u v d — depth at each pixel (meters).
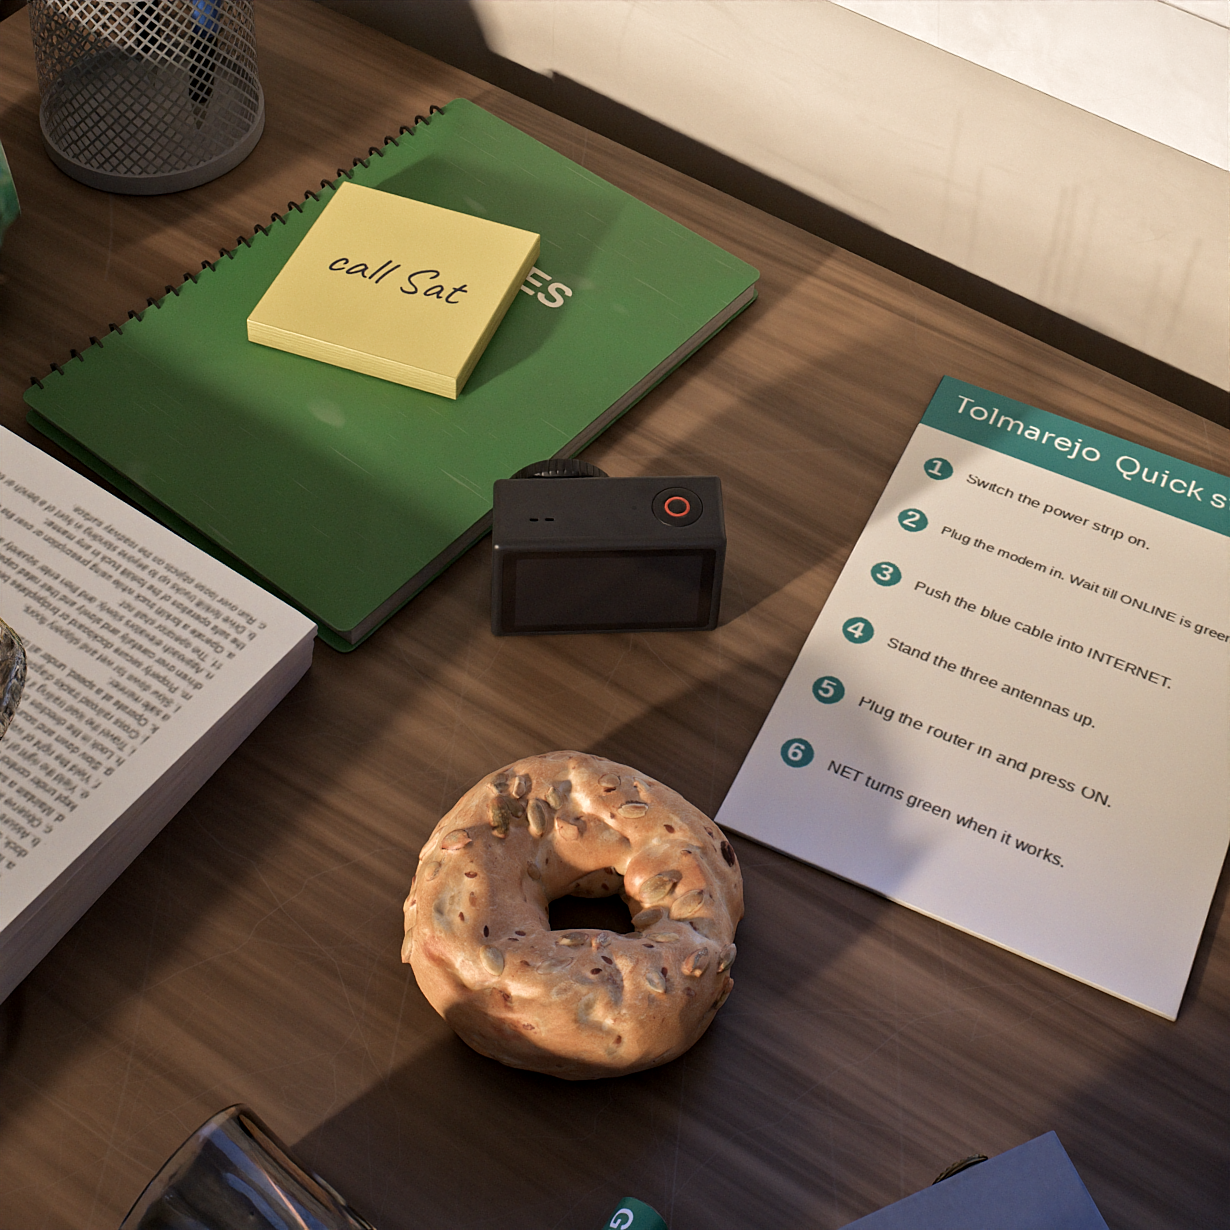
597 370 0.811
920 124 0.866
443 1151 0.611
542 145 0.899
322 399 0.790
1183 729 0.729
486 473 0.771
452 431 0.784
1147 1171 0.623
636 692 0.724
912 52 0.850
